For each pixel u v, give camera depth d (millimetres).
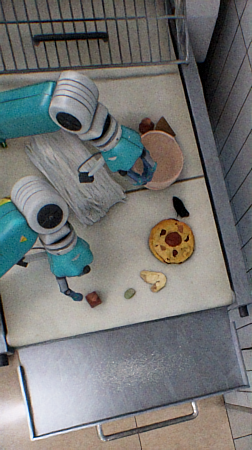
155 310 890
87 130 659
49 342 891
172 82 964
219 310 981
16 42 902
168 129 899
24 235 602
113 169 752
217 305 929
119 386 915
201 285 917
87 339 913
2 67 890
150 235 893
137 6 970
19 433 1625
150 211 915
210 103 1243
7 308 832
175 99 960
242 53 976
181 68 969
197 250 925
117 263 886
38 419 874
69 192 834
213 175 948
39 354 890
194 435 1758
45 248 675
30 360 885
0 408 1622
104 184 848
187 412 1764
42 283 851
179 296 904
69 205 868
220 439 1778
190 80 966
